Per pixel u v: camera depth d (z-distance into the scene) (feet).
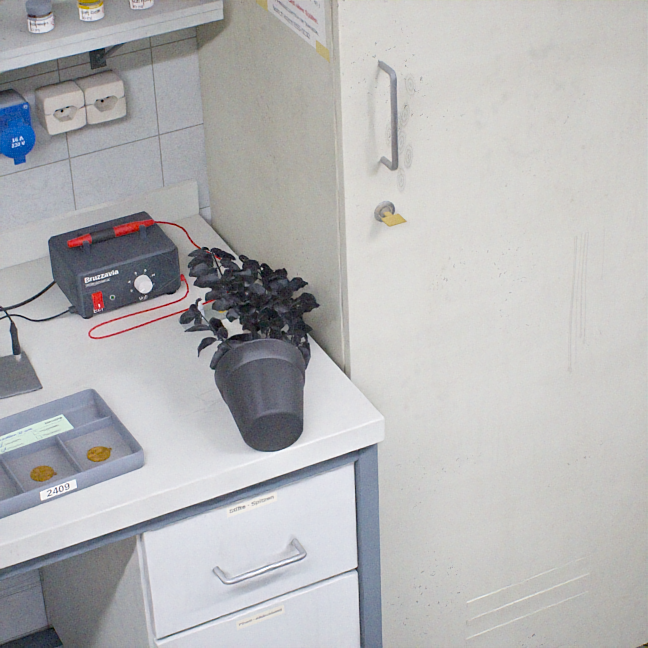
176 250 8.878
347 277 8.269
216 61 9.017
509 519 9.555
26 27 8.335
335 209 8.150
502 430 9.205
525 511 9.582
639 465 9.823
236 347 7.935
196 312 8.218
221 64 8.964
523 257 8.698
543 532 9.729
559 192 8.602
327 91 7.865
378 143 7.979
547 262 8.785
